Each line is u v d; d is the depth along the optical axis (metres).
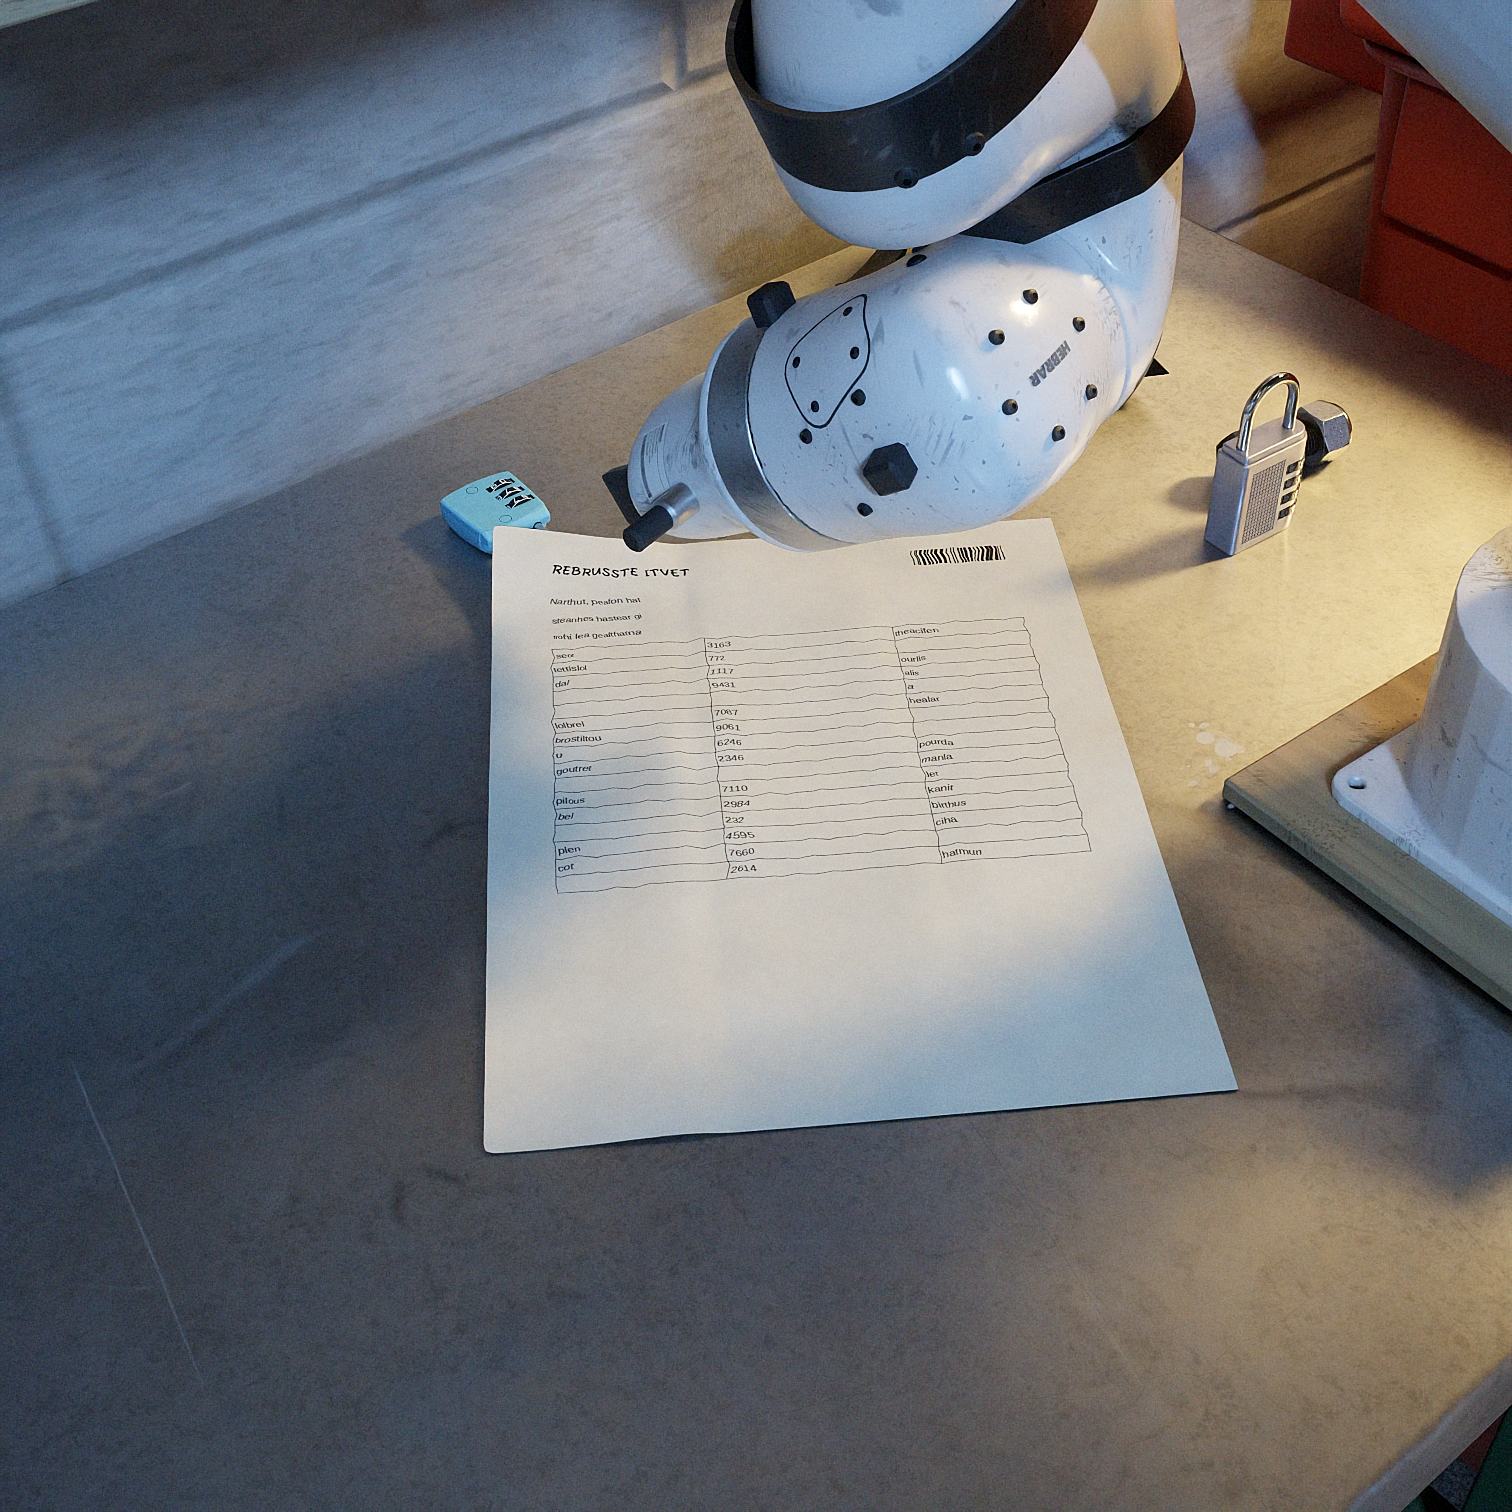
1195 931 0.619
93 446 0.752
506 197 0.813
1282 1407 0.502
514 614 0.734
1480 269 0.921
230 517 0.789
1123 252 0.571
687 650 0.722
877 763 0.676
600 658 0.719
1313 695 0.699
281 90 0.724
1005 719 0.692
